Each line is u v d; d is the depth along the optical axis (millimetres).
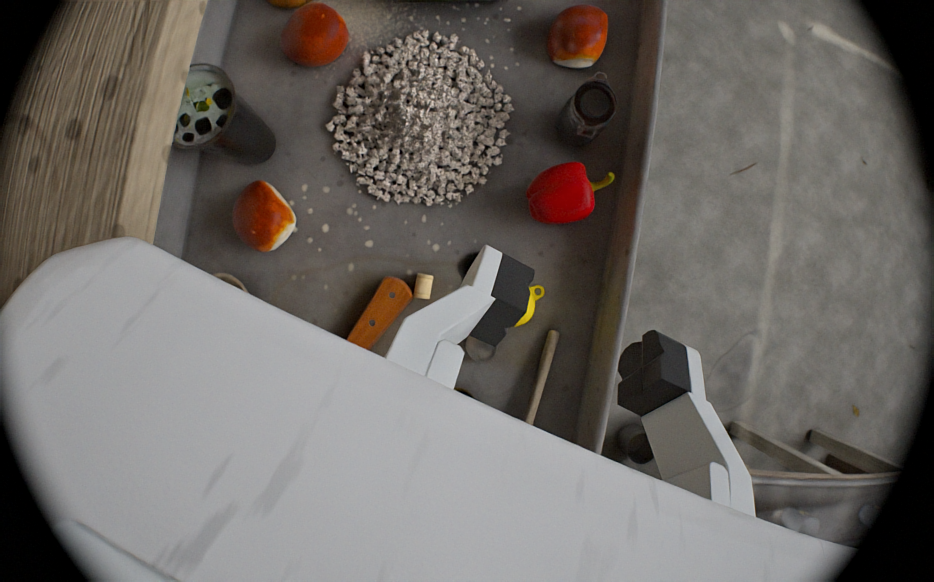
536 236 576
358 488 54
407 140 547
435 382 70
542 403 575
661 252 1418
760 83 1419
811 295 1416
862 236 1416
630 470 72
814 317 1415
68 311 52
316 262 576
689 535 67
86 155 138
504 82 577
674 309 1417
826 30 1420
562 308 575
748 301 1416
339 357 65
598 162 576
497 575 54
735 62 1420
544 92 577
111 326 54
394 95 549
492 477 61
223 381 56
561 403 575
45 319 50
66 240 138
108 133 138
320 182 577
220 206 577
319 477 53
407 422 62
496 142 572
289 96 577
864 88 1419
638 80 568
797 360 1415
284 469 52
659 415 108
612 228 575
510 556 56
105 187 138
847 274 1416
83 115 138
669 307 1417
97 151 138
